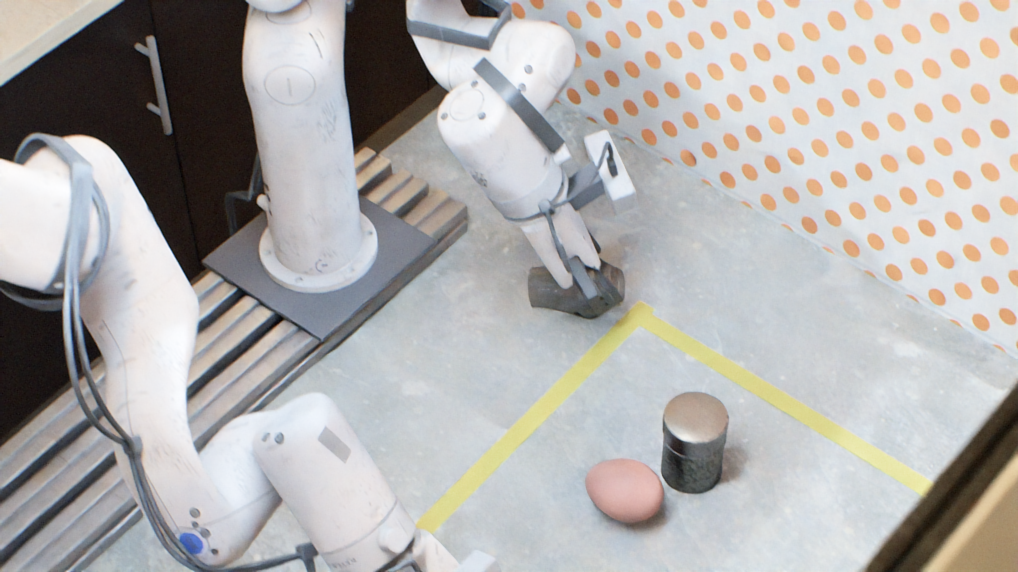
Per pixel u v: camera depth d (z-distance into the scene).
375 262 1.948
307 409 1.402
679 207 2.066
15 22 2.079
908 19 1.735
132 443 1.361
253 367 1.880
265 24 1.698
